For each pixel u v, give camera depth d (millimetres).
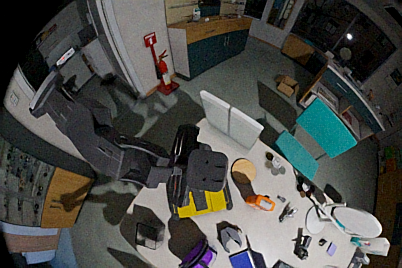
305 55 1930
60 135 481
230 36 1294
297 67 2197
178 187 207
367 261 376
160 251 368
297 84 1646
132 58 784
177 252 379
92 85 1299
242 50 1833
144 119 1271
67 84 890
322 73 1045
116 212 953
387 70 792
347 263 444
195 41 981
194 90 1487
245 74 1738
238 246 418
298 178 530
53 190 383
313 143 1554
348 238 489
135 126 1230
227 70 1708
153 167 138
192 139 198
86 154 94
